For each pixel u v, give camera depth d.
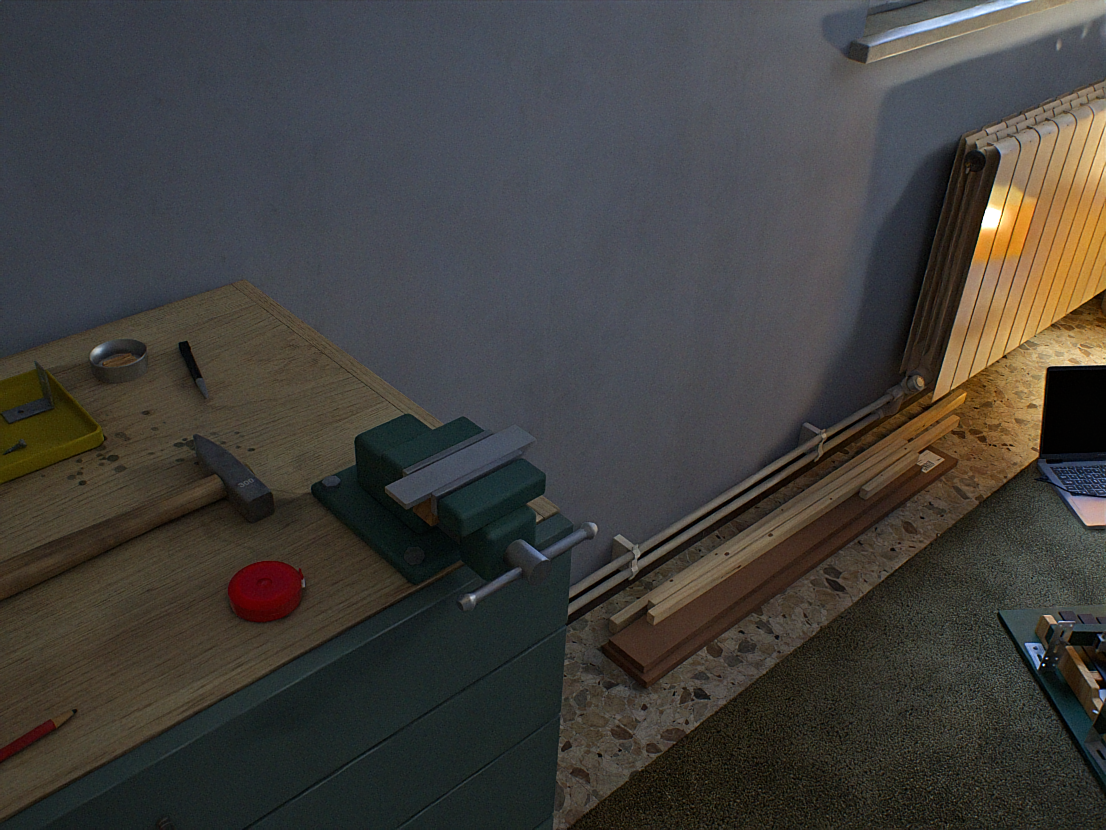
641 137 1.535
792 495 2.324
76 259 1.050
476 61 1.275
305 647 0.745
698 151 1.638
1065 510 2.299
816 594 2.077
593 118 1.452
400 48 1.195
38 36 0.936
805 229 1.951
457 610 0.812
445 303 1.419
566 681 1.876
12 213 0.989
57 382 0.969
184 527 0.841
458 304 1.436
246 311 1.117
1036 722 1.824
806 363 2.187
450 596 0.798
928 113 2.069
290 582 0.775
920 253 2.318
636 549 1.956
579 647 1.942
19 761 0.659
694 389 1.938
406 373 1.428
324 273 1.263
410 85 1.226
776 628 1.999
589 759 1.744
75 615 0.760
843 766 1.737
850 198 2.011
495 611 0.847
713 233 1.761
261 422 0.959
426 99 1.250
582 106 1.428
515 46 1.305
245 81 1.087
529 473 0.781
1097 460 2.427
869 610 2.031
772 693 1.853
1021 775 1.736
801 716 1.819
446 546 0.818
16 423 0.938
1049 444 2.405
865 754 1.759
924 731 1.802
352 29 1.143
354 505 0.852
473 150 1.334
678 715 1.824
